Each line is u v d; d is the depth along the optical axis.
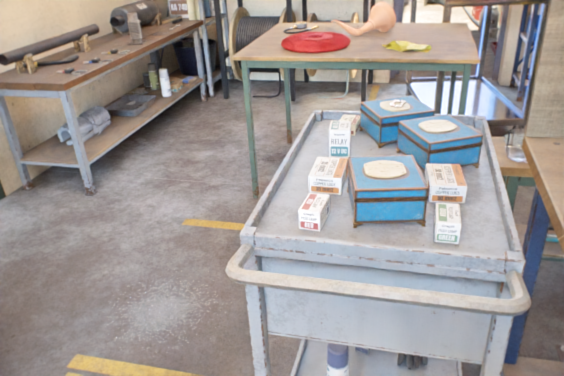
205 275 2.169
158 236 2.461
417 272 0.820
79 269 2.248
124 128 3.247
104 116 3.238
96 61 2.869
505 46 4.239
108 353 1.793
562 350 1.701
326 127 1.368
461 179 0.983
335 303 0.929
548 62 1.072
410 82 4.010
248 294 0.932
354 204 0.893
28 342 1.859
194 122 3.878
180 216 2.622
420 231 0.896
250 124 2.541
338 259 0.846
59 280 2.183
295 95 4.232
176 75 4.597
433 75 4.728
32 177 3.106
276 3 4.487
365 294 0.727
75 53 3.147
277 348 1.778
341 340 0.970
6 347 1.841
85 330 1.902
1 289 2.146
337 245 0.833
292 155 1.166
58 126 3.298
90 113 3.160
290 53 2.359
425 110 1.222
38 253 2.376
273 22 4.146
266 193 0.995
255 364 1.019
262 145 3.415
